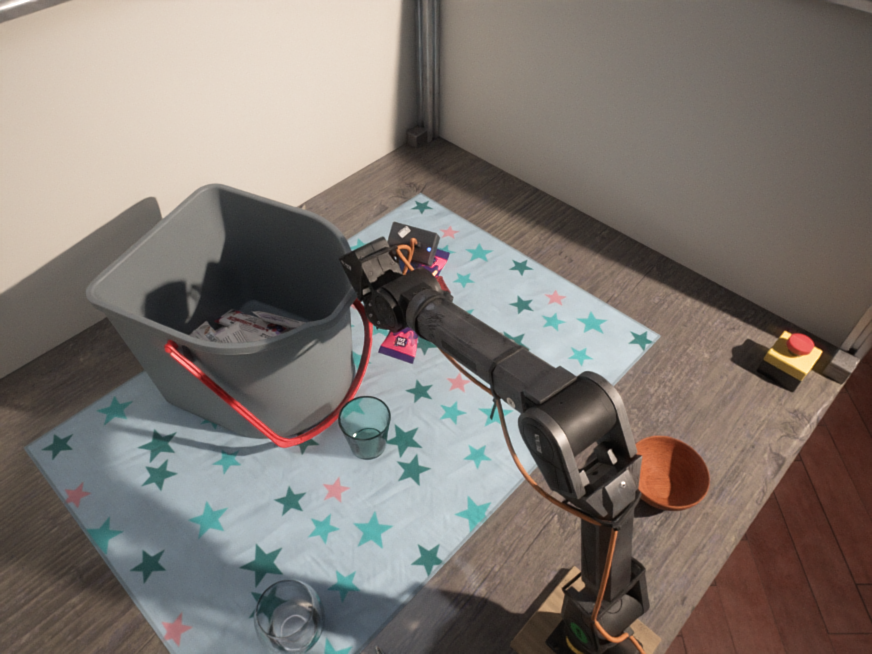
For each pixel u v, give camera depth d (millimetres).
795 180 1074
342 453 1049
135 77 1046
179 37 1064
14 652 857
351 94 1408
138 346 978
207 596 902
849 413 2114
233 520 975
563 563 931
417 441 1063
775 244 1163
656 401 1113
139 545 951
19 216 1027
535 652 840
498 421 1087
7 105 933
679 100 1140
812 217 1089
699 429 1076
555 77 1298
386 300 771
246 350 861
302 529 965
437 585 911
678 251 1322
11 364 1153
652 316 1242
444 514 980
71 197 1073
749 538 1840
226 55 1143
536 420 590
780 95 1017
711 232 1242
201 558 938
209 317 1176
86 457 1047
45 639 868
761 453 1046
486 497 997
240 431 1059
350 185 1517
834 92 962
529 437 613
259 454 1049
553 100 1333
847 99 955
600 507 601
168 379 1026
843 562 1794
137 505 992
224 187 1082
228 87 1179
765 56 1001
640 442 1001
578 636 746
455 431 1075
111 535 961
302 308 1213
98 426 1086
